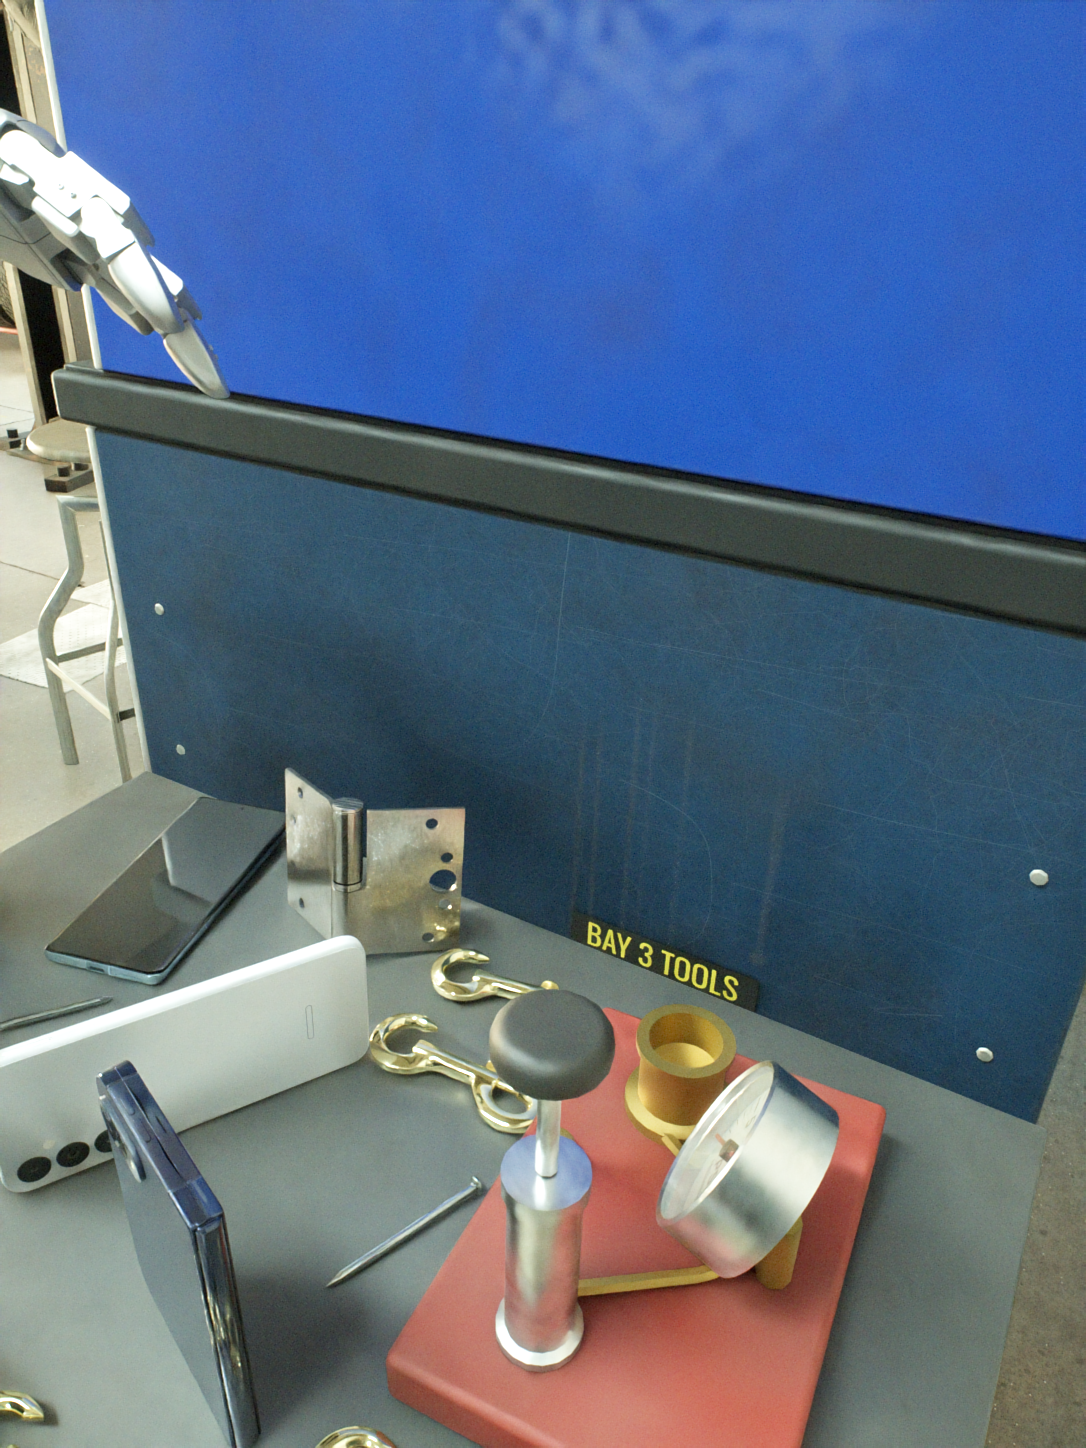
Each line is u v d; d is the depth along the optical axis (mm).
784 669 564
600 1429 359
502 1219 428
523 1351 376
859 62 437
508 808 706
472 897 759
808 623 547
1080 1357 1309
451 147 541
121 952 591
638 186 502
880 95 438
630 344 535
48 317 4463
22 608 3225
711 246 496
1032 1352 1312
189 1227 320
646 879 670
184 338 477
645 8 470
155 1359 405
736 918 647
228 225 631
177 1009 462
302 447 665
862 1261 449
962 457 478
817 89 449
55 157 429
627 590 593
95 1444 379
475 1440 374
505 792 701
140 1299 426
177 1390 396
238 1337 350
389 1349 411
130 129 639
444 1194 472
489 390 586
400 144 555
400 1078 529
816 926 619
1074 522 466
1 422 5196
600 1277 407
